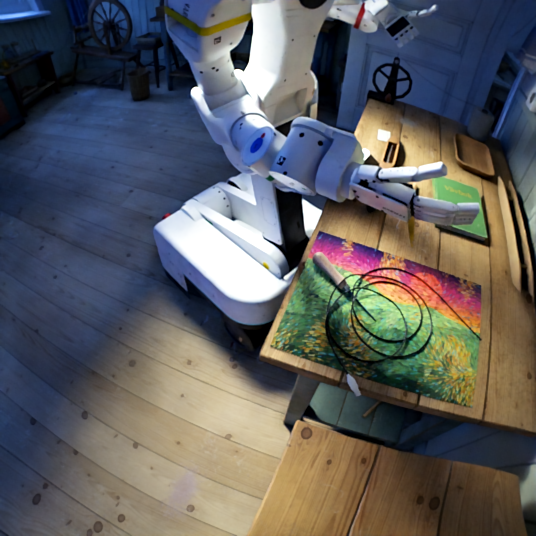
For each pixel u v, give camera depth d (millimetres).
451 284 709
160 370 1308
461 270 736
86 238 1710
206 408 1227
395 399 555
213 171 2074
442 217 430
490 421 515
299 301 670
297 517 442
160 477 1041
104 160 2142
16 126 2513
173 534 908
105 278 1561
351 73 2087
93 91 2921
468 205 382
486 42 1565
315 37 680
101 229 1753
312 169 482
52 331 1363
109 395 1219
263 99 737
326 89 2783
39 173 2074
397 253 757
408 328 640
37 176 2053
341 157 459
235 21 497
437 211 406
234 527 945
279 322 642
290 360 596
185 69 2716
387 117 1158
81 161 2143
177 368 1319
